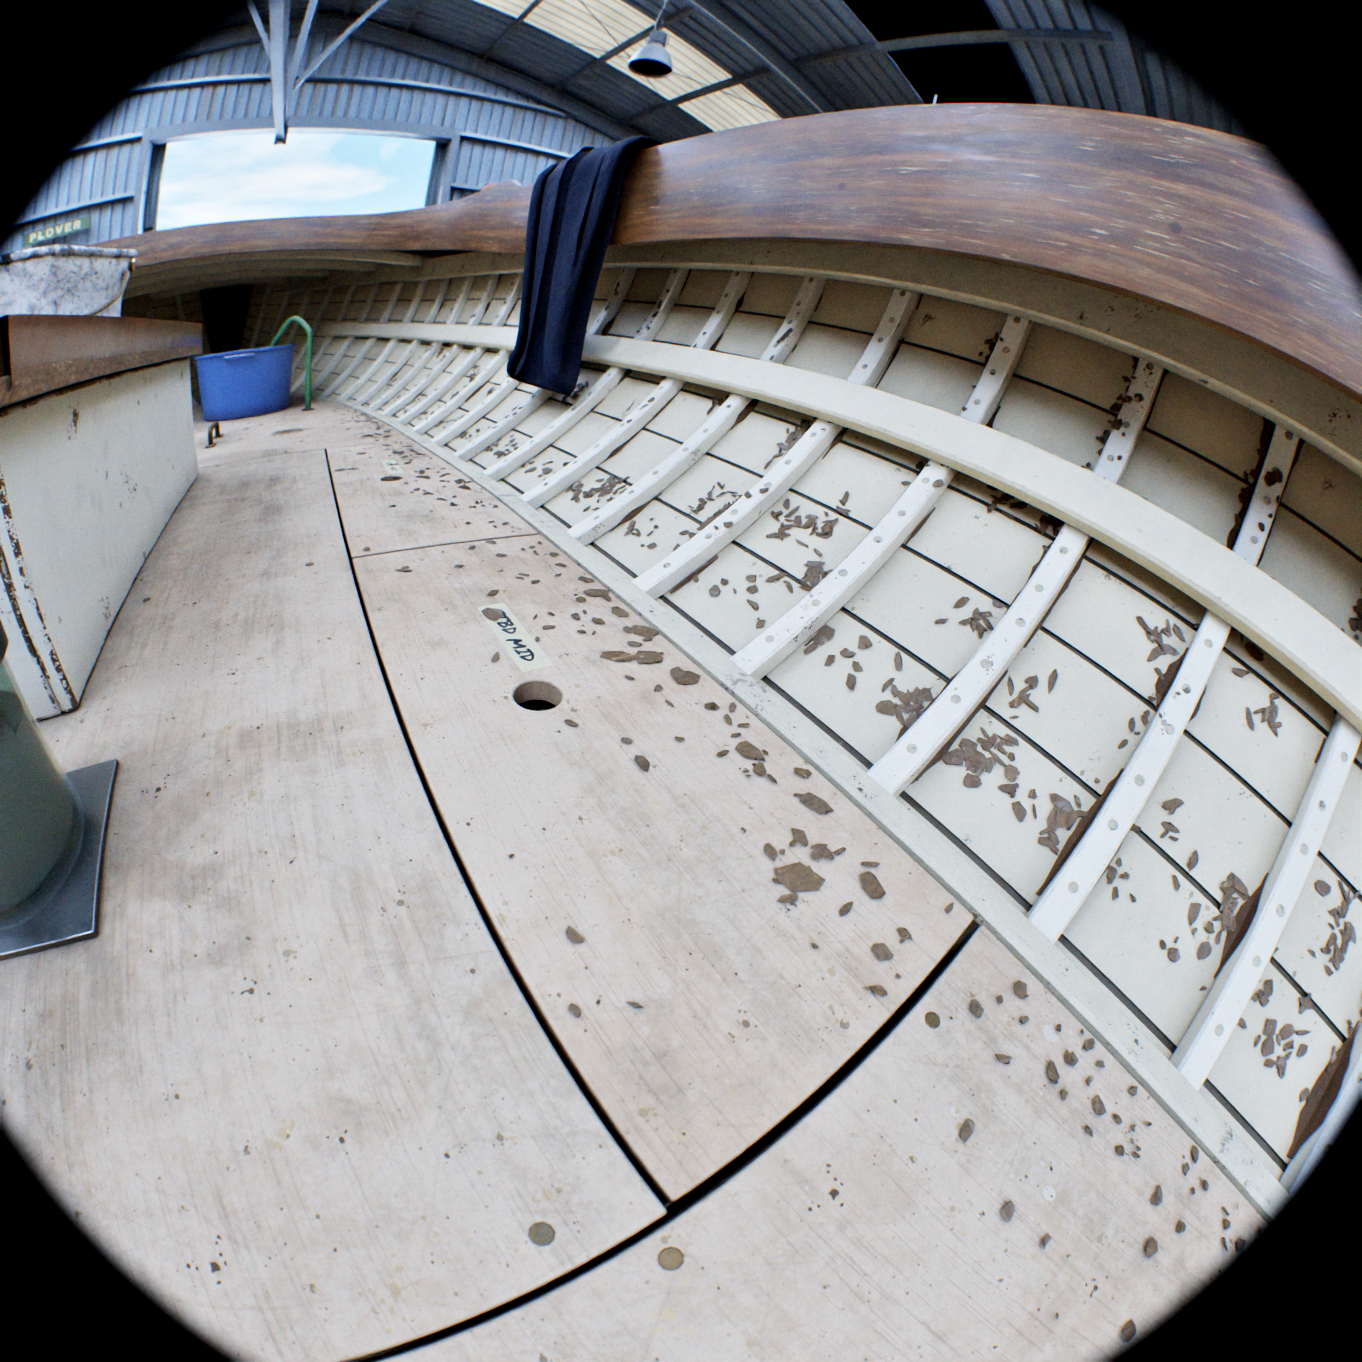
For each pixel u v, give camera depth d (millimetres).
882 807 301
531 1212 112
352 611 371
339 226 912
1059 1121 145
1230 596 244
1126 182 167
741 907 232
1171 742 260
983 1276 93
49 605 182
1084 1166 124
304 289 1452
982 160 241
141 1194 63
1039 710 335
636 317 801
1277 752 220
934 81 2930
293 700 279
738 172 424
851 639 425
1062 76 1920
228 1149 93
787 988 200
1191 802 250
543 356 750
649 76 3152
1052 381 383
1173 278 176
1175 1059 168
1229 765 242
